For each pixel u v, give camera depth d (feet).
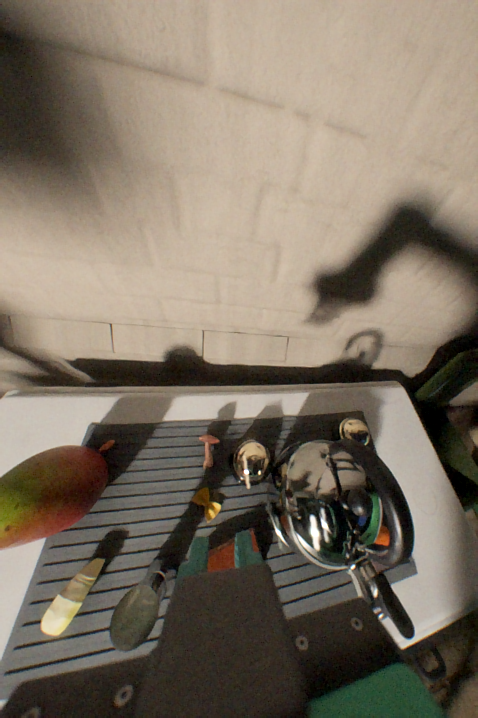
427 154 0.685
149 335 1.464
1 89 0.490
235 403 1.333
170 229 0.880
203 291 1.212
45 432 0.990
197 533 0.886
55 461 0.683
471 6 0.429
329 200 0.818
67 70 0.477
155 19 0.429
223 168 0.702
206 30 0.453
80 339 1.371
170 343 1.508
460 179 0.762
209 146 0.645
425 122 0.611
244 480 1.030
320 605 0.819
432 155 0.688
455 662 1.842
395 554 0.518
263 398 1.397
